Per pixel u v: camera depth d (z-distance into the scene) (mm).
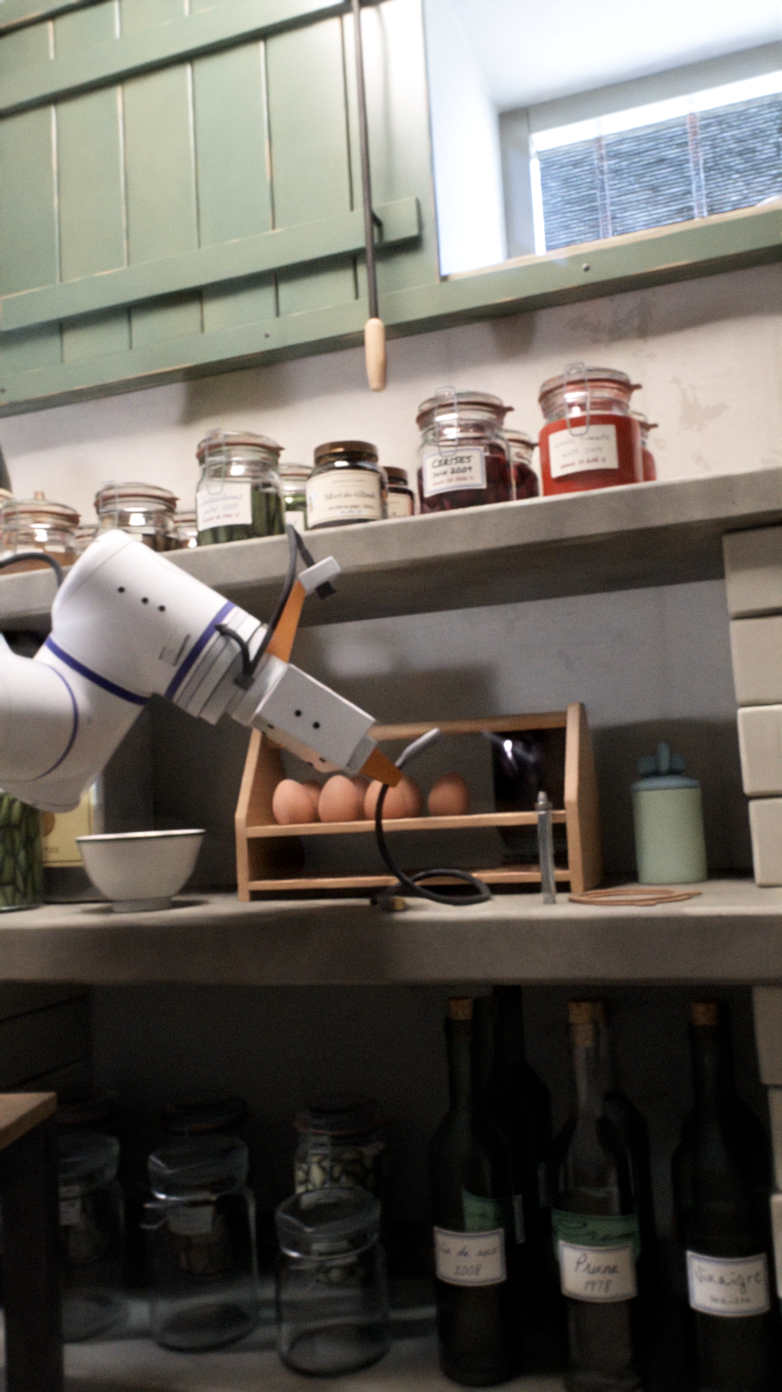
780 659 987
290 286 1442
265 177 1466
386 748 1391
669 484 1010
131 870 1087
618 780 1293
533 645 1338
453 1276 954
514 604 1350
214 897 1228
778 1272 851
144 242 1522
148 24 1547
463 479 1109
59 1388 955
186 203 1504
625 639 1302
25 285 1585
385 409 1426
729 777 1252
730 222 1247
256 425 1487
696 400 1295
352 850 1396
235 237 1475
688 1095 1241
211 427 1509
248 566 1147
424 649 1384
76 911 1146
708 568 1190
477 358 1389
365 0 1431
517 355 1372
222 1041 1437
